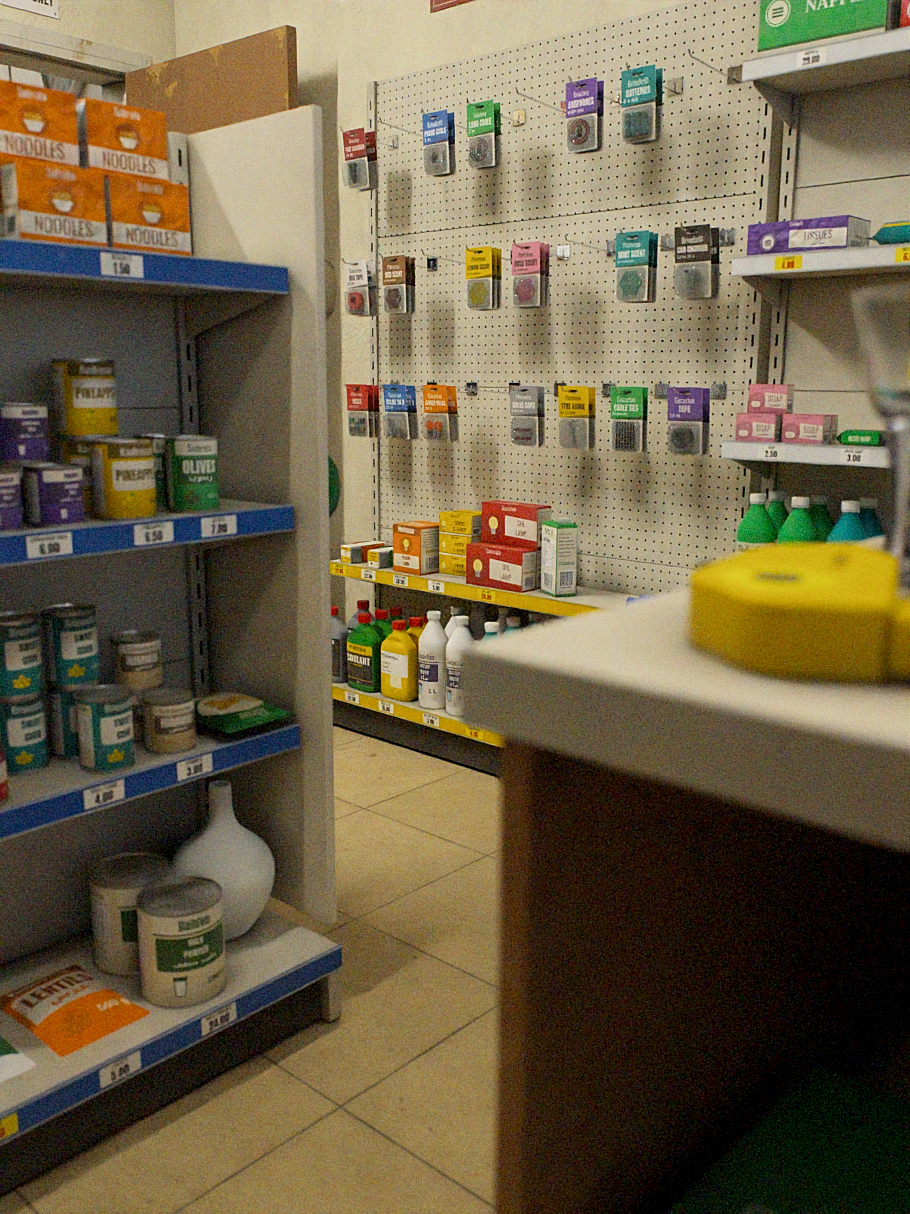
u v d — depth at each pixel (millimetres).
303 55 3464
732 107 2486
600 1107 605
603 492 2877
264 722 1695
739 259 2303
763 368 2552
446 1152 1499
